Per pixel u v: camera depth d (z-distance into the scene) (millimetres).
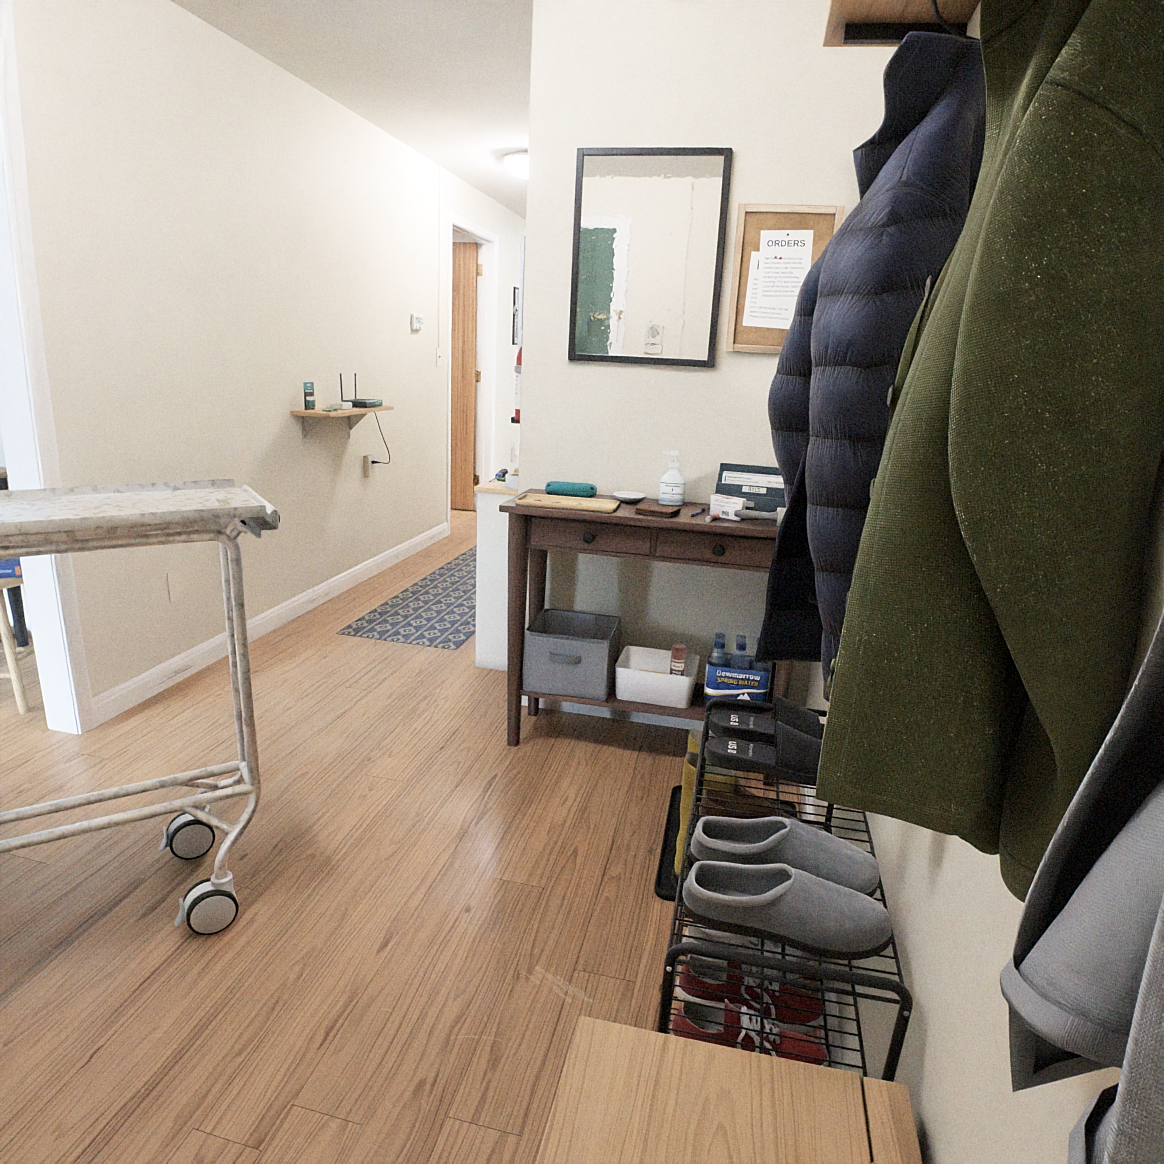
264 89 2883
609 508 2174
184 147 2524
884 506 514
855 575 533
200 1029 1359
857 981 848
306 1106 1229
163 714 2534
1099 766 190
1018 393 439
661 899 1782
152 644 2657
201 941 1569
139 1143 1142
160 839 1890
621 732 2590
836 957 917
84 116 2126
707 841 1061
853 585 534
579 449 2477
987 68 476
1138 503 450
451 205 4736
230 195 2780
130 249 2361
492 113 3469
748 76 2086
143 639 2612
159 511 1339
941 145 769
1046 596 458
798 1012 1313
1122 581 463
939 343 486
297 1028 1378
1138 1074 121
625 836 2018
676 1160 731
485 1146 1183
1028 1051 228
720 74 2101
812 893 937
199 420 2770
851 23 1178
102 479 2365
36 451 2121
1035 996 183
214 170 2680
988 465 452
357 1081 1281
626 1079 819
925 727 513
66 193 2106
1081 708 465
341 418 3752
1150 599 492
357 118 3559
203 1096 1231
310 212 3289
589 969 1561
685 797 1741
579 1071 826
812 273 946
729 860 1056
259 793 1684
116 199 2281
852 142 2073
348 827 1991
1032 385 436
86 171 2161
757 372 2292
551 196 2289
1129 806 215
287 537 3410
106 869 1765
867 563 526
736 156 2148
